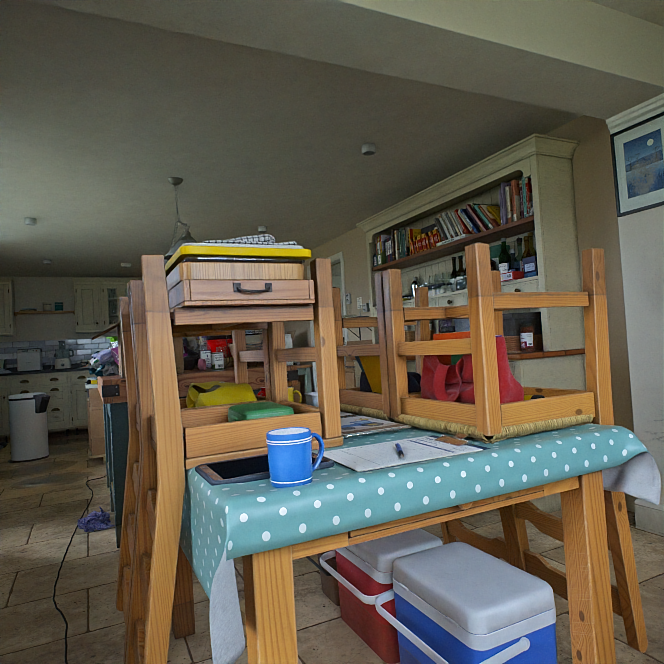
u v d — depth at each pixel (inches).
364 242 211.97
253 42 70.05
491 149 136.15
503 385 48.67
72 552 106.97
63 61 84.59
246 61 87.83
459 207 157.04
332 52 73.58
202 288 43.07
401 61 77.04
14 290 286.36
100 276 303.99
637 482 47.93
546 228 116.32
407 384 59.00
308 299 47.39
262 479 38.20
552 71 82.69
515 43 75.17
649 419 99.08
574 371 119.18
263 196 165.49
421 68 79.36
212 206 173.26
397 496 36.56
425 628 54.30
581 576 48.58
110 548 107.99
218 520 33.43
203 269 43.72
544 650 50.44
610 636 48.53
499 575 54.65
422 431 54.54
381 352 61.29
